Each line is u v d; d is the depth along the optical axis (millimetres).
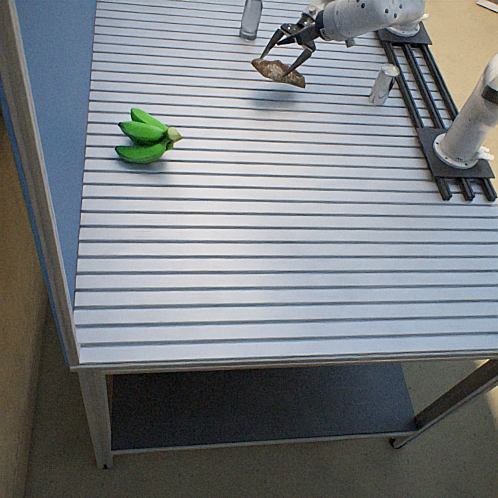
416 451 1976
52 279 794
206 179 1369
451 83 3277
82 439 1822
